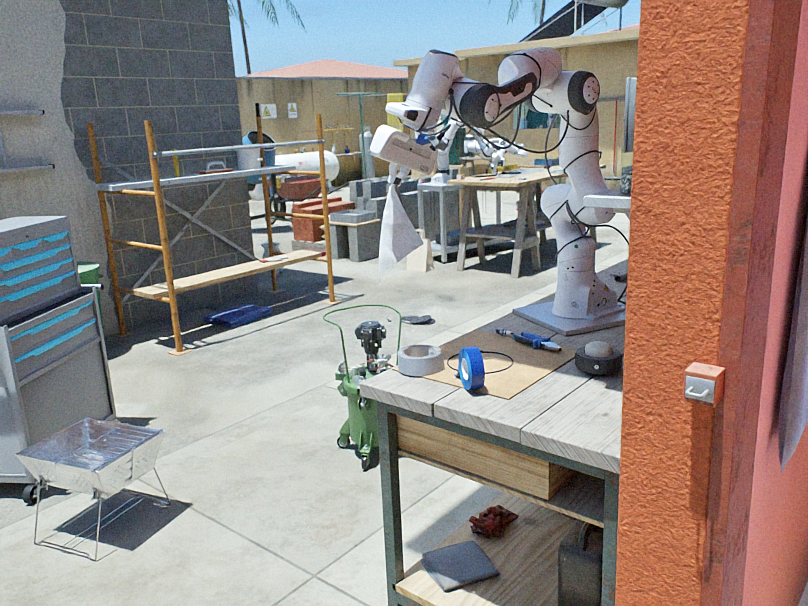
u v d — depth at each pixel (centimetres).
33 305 294.8
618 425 140.6
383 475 174.9
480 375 155.8
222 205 570.0
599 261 673.0
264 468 304.4
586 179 195.4
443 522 258.4
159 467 310.0
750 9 93.1
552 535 199.0
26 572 242.2
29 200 454.6
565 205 201.1
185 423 353.8
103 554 249.7
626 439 119.5
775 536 165.3
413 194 781.2
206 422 353.7
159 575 236.5
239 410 366.4
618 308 211.6
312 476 295.7
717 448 109.5
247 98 1289.7
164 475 302.8
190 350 464.6
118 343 488.8
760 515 147.8
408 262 670.6
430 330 485.1
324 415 355.2
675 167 103.9
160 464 312.7
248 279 600.7
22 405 278.2
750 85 95.1
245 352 457.2
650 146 105.6
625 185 139.4
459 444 161.4
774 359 137.9
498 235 630.1
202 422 354.0
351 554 242.3
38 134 453.6
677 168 103.8
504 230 654.4
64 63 461.0
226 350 463.0
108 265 502.1
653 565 121.8
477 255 727.1
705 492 112.7
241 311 534.2
